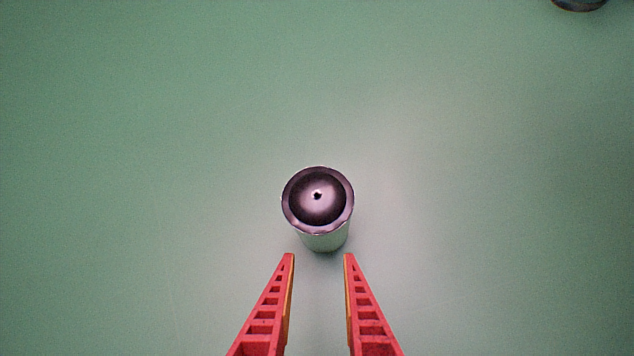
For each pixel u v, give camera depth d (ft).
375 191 0.983
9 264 0.974
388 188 0.983
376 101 1.101
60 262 0.965
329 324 0.855
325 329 0.851
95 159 1.088
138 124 1.130
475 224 0.927
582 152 0.986
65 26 1.329
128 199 1.026
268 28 1.256
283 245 0.940
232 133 1.092
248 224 0.970
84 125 1.142
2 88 1.228
